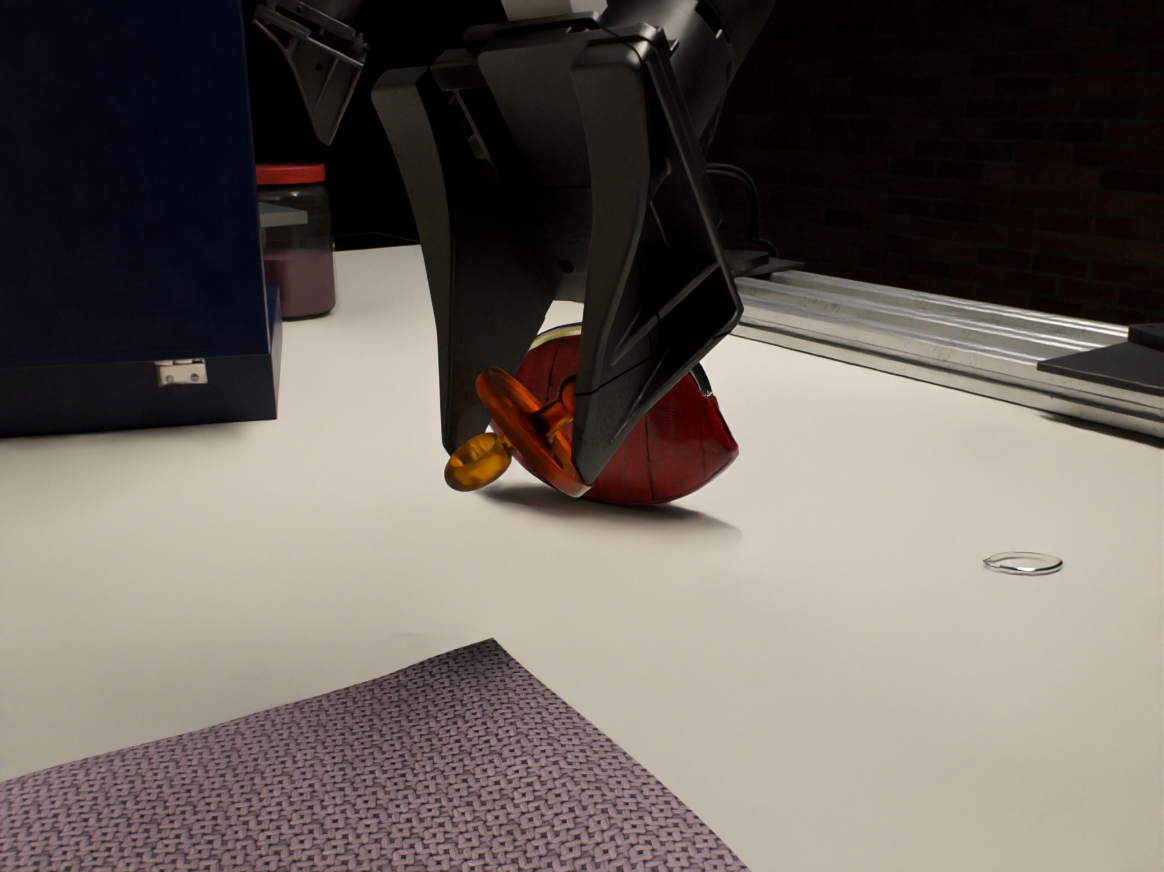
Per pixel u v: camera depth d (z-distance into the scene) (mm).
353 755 321
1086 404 738
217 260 698
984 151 4205
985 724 392
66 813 295
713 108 399
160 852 280
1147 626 462
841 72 4685
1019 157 4091
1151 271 3772
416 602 488
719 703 407
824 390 822
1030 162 4063
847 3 4602
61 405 726
